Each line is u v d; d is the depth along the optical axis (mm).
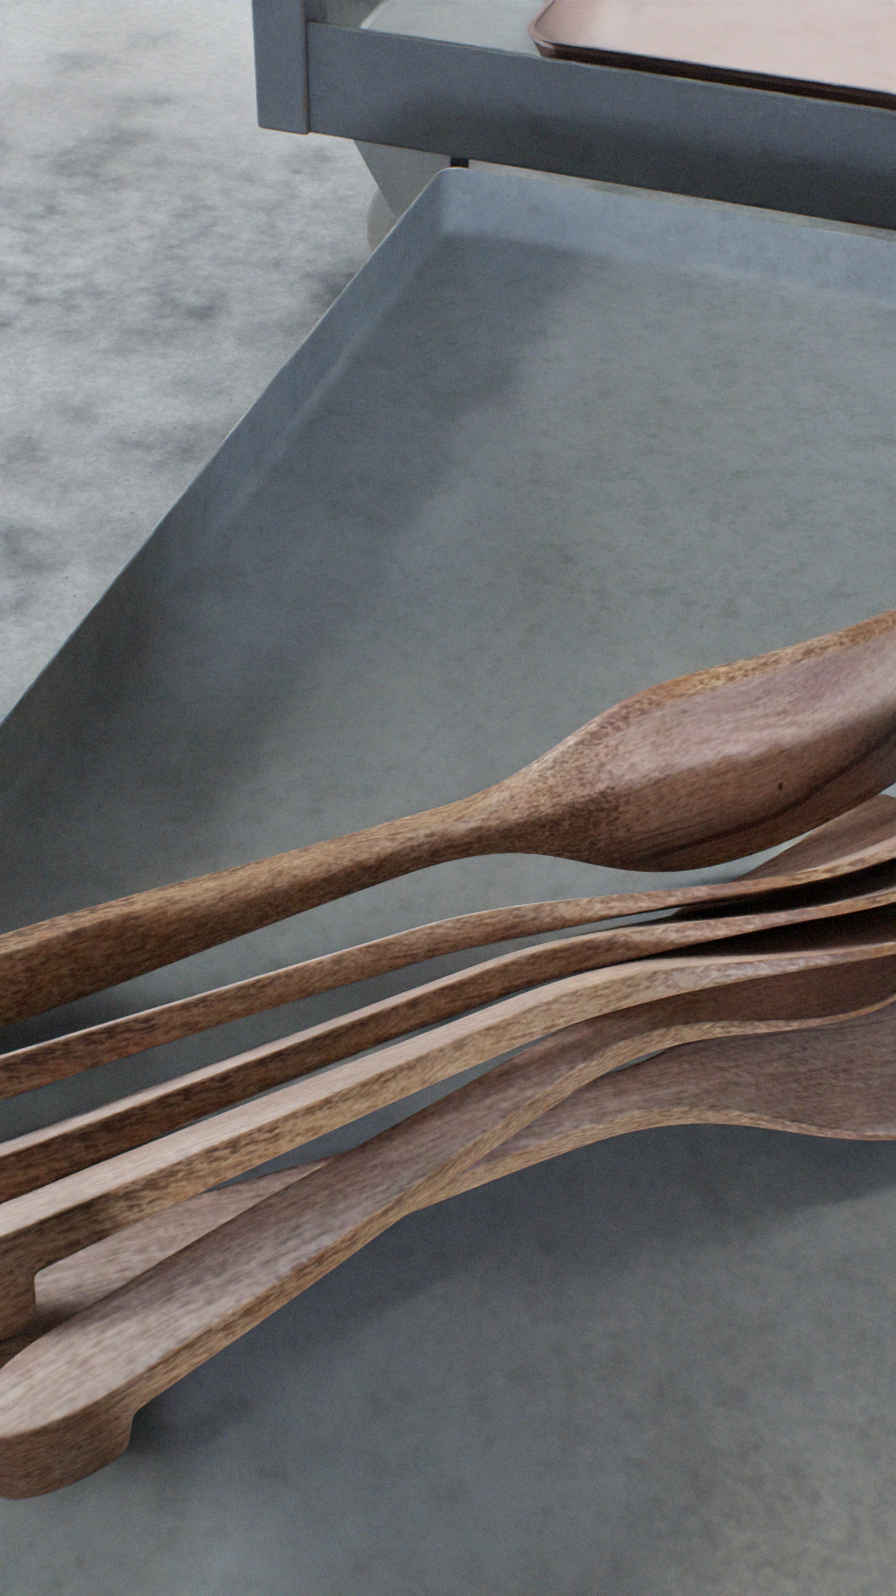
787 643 668
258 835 596
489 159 1023
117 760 620
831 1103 509
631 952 505
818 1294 481
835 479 742
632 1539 435
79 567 958
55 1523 436
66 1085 525
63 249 1193
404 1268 485
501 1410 457
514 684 650
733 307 836
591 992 486
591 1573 429
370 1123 517
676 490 735
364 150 1087
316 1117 454
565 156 1008
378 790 612
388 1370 464
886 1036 533
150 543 661
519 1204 499
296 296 1155
